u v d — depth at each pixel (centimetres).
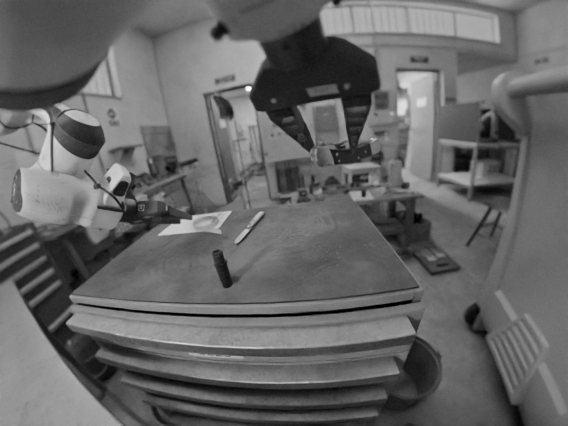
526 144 50.5
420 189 318.1
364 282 29.5
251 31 10.0
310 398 33.9
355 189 187.1
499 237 157.3
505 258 65.4
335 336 24.8
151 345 27.5
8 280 66.1
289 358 30.9
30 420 12.6
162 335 27.6
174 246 50.1
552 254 41.7
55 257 134.4
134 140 246.1
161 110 306.5
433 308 110.4
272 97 18.4
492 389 58.5
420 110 342.4
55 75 5.7
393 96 288.3
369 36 254.4
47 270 91.4
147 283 36.1
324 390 35.0
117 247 159.6
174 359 34.2
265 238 47.7
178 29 262.7
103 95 187.9
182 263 41.9
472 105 204.8
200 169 359.3
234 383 30.1
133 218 37.9
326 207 60.6
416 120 364.0
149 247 51.5
